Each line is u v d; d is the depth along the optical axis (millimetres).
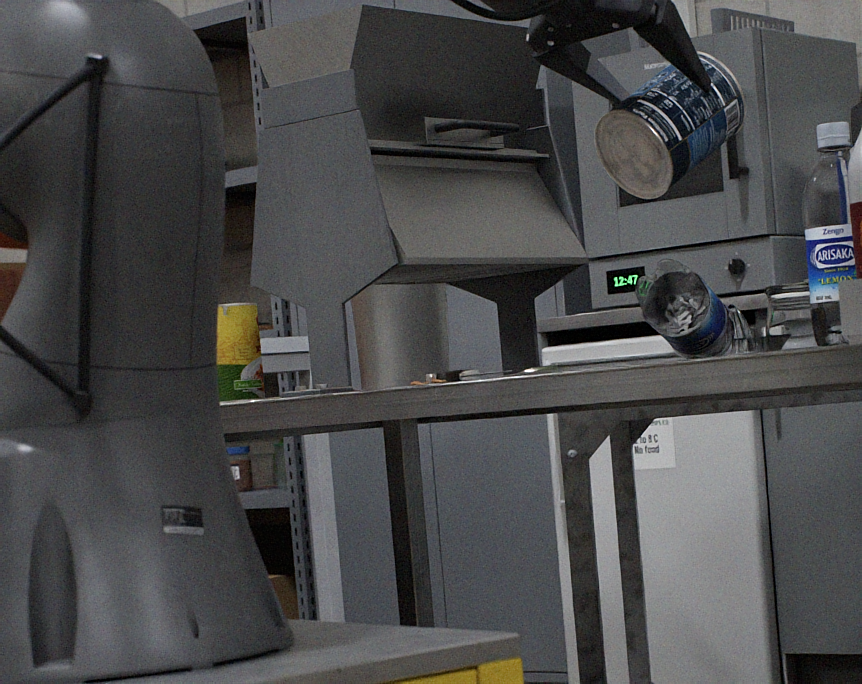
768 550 4426
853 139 2756
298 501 5640
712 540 4476
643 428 4010
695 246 4648
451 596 5287
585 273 5048
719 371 1726
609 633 4672
